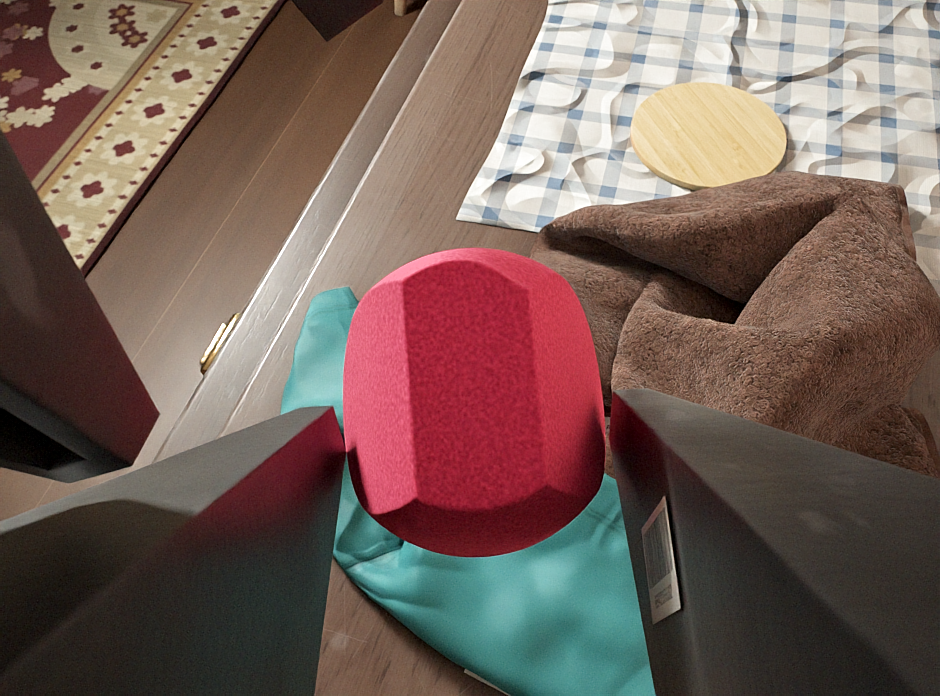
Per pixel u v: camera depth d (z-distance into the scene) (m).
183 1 1.576
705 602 0.068
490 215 0.508
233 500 0.074
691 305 0.439
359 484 0.115
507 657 0.347
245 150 1.342
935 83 0.554
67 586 0.050
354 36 1.498
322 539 0.107
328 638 0.370
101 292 1.189
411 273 0.090
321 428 0.110
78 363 0.054
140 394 0.063
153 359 1.118
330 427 0.116
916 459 0.383
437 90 0.578
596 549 0.367
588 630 0.349
